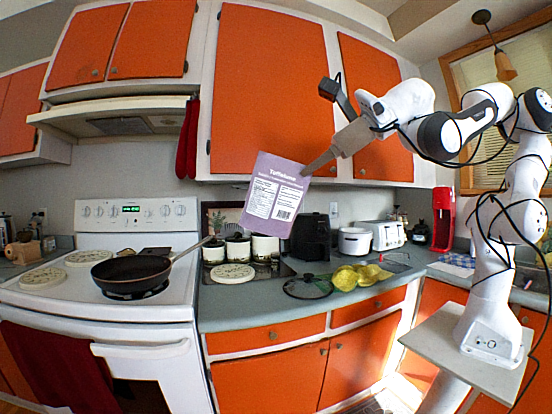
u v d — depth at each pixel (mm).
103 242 906
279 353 608
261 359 583
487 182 814
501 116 267
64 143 792
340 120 911
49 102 569
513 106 247
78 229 843
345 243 1094
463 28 587
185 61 678
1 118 460
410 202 1425
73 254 727
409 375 749
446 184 1101
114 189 977
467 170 921
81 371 291
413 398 653
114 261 617
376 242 1131
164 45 645
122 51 593
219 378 542
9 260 498
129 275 596
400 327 827
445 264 782
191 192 1109
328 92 393
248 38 747
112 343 374
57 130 679
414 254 1021
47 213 835
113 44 578
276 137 799
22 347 225
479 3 359
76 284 486
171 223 1006
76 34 501
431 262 848
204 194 1130
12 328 225
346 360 699
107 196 965
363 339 718
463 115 259
